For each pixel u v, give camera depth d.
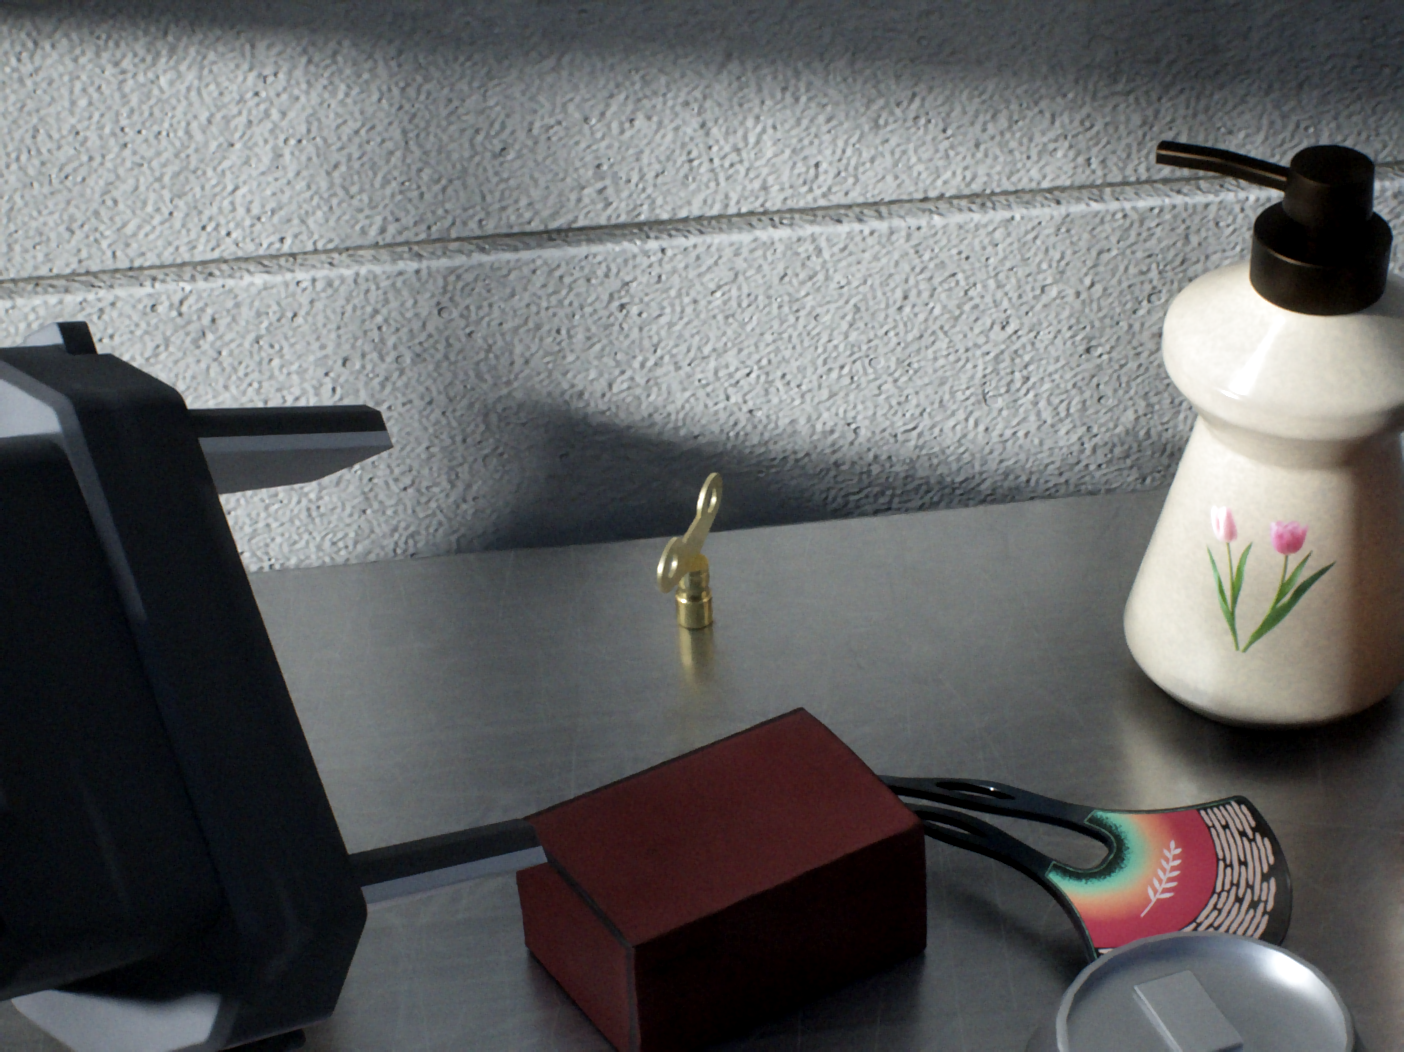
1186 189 0.864
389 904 0.521
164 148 0.807
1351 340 0.739
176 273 0.844
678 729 0.828
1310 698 0.802
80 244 0.826
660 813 0.736
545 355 0.872
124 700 0.455
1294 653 0.794
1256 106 0.840
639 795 0.740
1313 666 0.797
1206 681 0.807
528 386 0.880
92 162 0.808
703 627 0.859
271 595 0.873
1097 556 0.877
